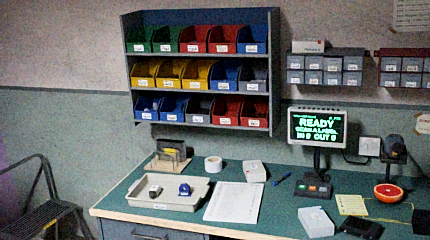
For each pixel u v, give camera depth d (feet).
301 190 6.023
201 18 6.617
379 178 6.345
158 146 7.206
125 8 7.006
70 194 8.831
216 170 6.802
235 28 6.453
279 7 6.145
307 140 6.157
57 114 8.228
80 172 8.536
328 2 5.962
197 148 7.458
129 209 5.924
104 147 8.124
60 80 7.931
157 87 6.550
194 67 6.765
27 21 7.727
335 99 6.385
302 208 5.466
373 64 6.043
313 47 5.836
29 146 8.753
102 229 6.191
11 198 9.247
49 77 7.991
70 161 8.525
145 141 7.768
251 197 5.966
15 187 9.300
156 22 6.885
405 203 5.677
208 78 6.266
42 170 8.862
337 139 6.003
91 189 8.594
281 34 6.322
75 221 9.049
